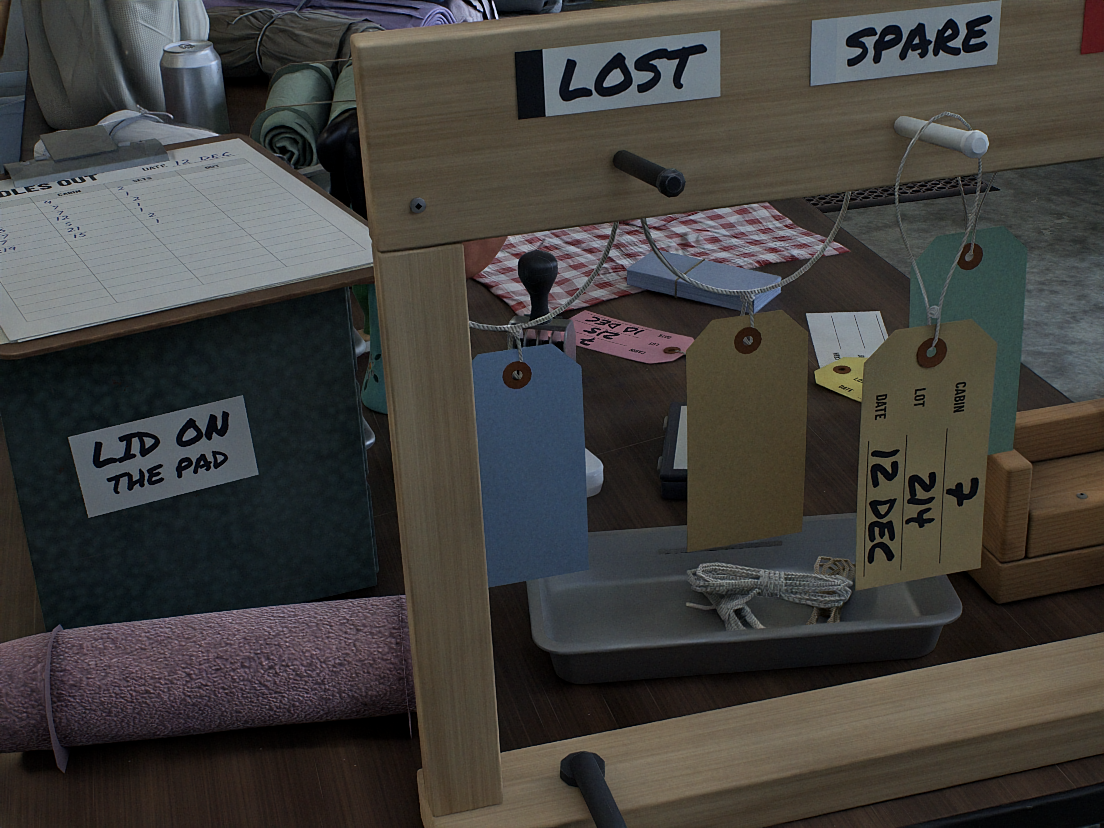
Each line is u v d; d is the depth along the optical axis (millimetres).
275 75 1892
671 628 949
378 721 884
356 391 939
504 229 654
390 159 631
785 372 781
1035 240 3614
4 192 1044
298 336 913
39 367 867
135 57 1887
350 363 930
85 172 1069
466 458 692
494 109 633
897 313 1359
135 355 883
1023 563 946
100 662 847
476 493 700
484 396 745
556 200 655
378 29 2103
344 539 973
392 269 649
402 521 701
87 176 1068
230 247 932
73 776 853
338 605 871
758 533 817
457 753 752
